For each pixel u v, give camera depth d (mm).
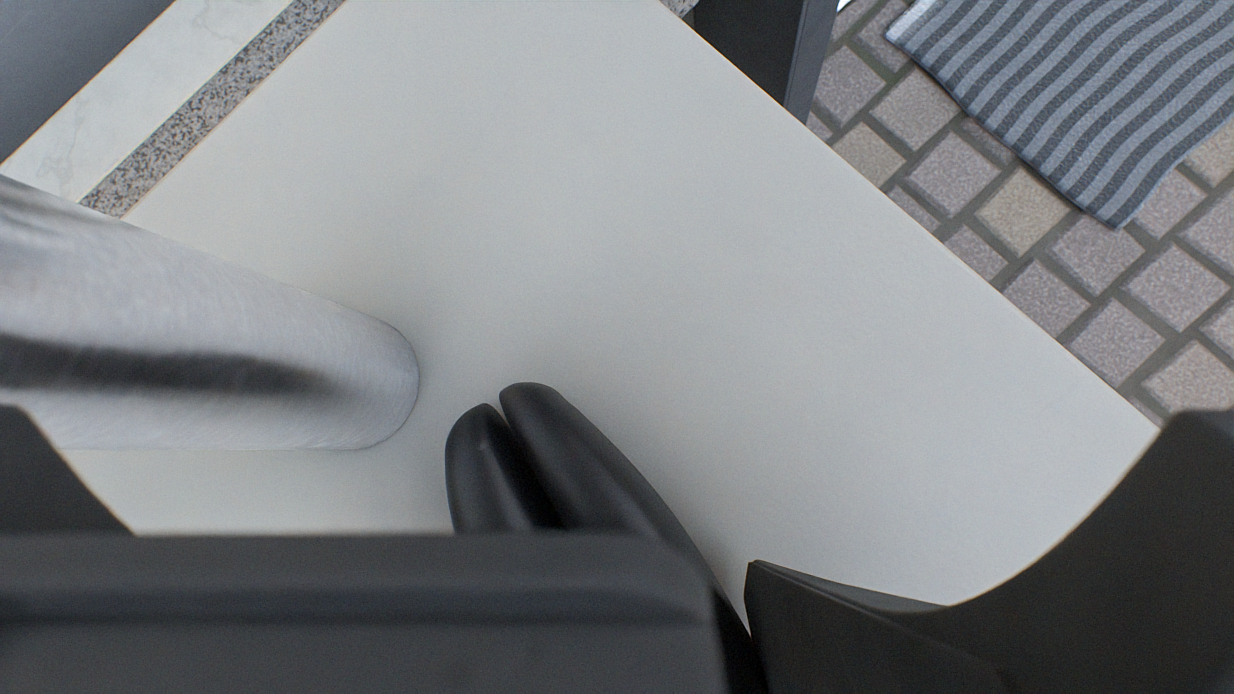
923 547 150
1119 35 881
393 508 169
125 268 88
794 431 157
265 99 192
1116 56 878
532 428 139
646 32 178
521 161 178
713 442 160
